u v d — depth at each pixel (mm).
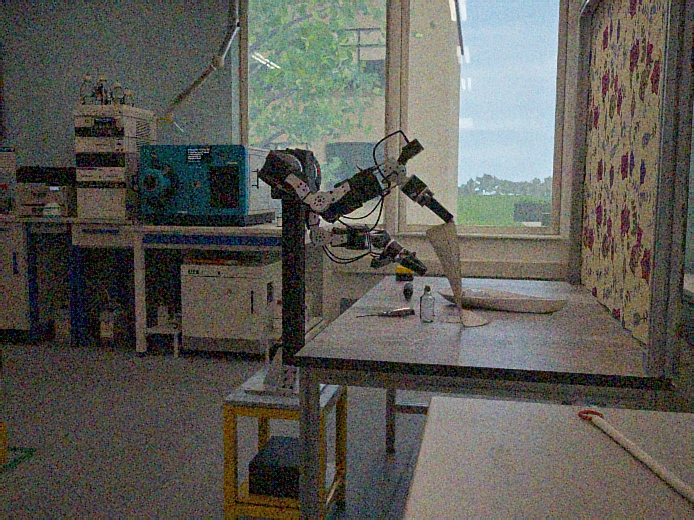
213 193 4303
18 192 4787
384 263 2337
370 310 2001
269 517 2055
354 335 1658
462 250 4757
